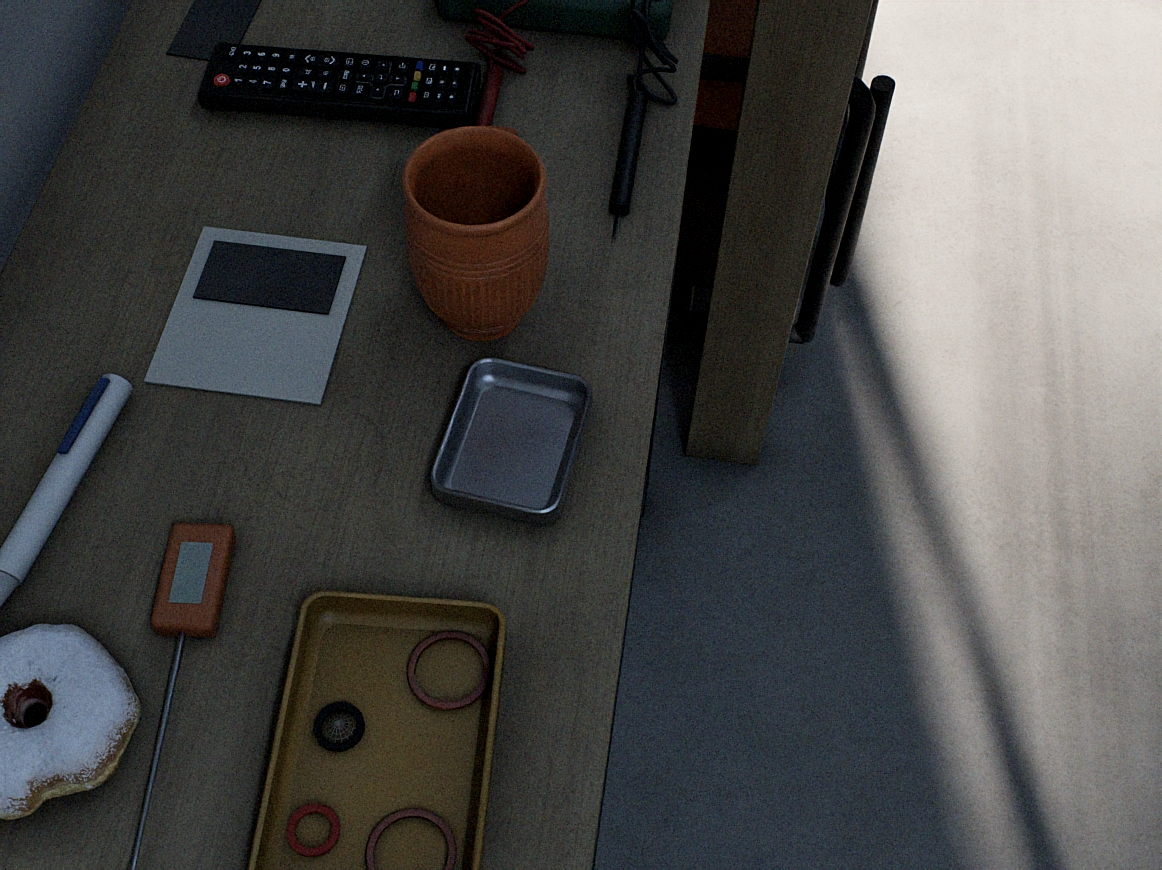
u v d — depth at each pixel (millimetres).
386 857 613
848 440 1700
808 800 1451
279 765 625
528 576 694
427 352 770
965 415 1723
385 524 709
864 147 1385
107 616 678
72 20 871
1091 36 2112
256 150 852
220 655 668
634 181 843
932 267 1854
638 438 740
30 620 676
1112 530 1636
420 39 910
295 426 741
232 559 697
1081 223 1902
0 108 797
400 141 859
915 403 1732
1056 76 2062
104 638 672
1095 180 1947
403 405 750
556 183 841
